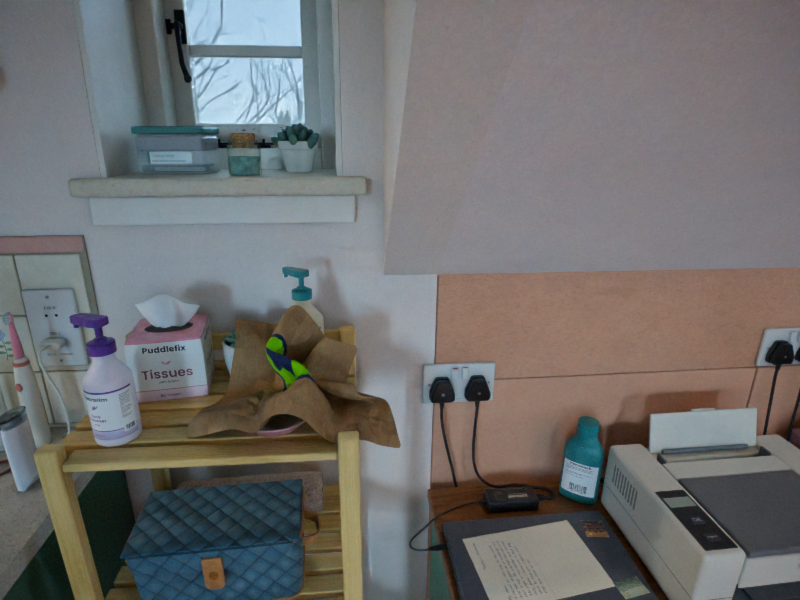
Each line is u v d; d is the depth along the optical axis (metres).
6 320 0.778
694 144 0.616
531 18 0.439
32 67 0.755
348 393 0.726
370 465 1.049
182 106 1.057
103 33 0.809
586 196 0.713
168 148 0.873
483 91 0.516
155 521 0.741
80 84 0.770
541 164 0.638
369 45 0.794
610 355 1.023
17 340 0.794
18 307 0.861
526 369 1.013
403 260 0.867
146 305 0.766
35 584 0.697
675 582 0.766
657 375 1.051
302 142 0.913
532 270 0.938
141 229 0.849
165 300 0.787
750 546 0.716
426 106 0.532
